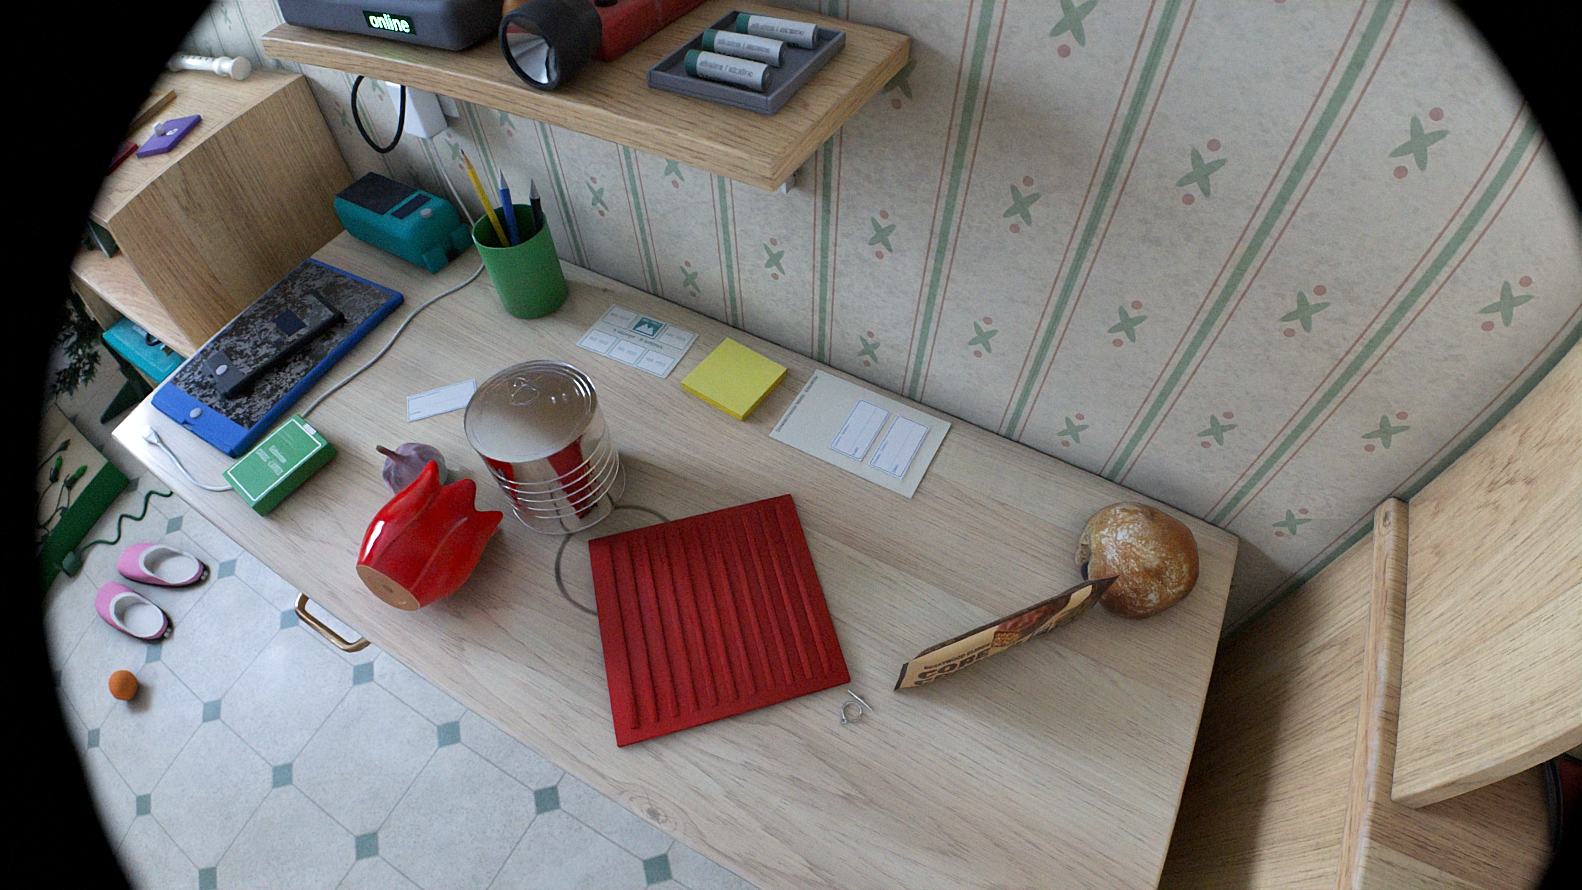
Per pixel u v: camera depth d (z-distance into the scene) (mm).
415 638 538
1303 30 324
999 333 585
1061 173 455
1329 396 479
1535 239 329
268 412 639
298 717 1197
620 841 1126
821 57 388
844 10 435
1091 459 646
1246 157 389
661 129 355
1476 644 364
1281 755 535
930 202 520
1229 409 532
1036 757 511
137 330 1155
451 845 1103
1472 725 339
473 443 512
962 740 516
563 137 641
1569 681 276
